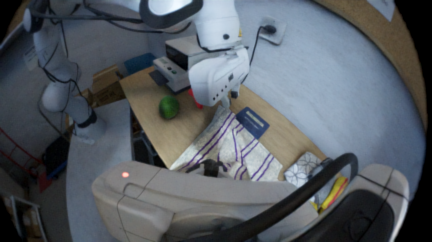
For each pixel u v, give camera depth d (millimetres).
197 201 85
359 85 197
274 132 429
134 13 902
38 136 633
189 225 59
